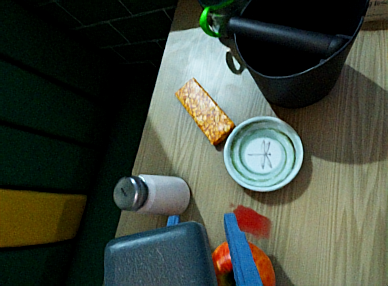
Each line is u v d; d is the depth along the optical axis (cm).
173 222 21.2
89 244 76.0
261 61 31.4
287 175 25.9
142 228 34.5
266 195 28.0
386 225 22.3
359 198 23.8
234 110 33.0
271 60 32.0
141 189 24.0
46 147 66.6
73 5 59.8
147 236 5.1
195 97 35.0
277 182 26.2
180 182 31.4
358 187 24.1
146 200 24.5
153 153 37.5
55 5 61.4
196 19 41.4
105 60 80.0
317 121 27.7
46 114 66.1
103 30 68.1
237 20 23.8
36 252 66.4
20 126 62.3
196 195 32.1
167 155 36.1
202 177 32.4
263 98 31.5
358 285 22.0
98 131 81.0
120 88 88.8
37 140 64.6
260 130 29.4
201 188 32.0
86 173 78.4
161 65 42.2
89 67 75.5
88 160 78.5
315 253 24.2
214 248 29.0
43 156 66.1
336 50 18.8
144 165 37.6
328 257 23.6
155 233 5.1
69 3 59.3
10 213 60.6
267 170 27.9
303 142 27.7
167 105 38.9
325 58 19.6
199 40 39.7
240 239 18.1
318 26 27.0
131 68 89.8
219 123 31.9
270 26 21.9
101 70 79.0
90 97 78.5
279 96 26.1
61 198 70.9
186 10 43.2
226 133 31.4
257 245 26.9
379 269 21.7
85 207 80.6
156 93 40.8
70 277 76.0
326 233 24.3
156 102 40.2
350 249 23.0
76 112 73.0
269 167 27.9
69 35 70.2
